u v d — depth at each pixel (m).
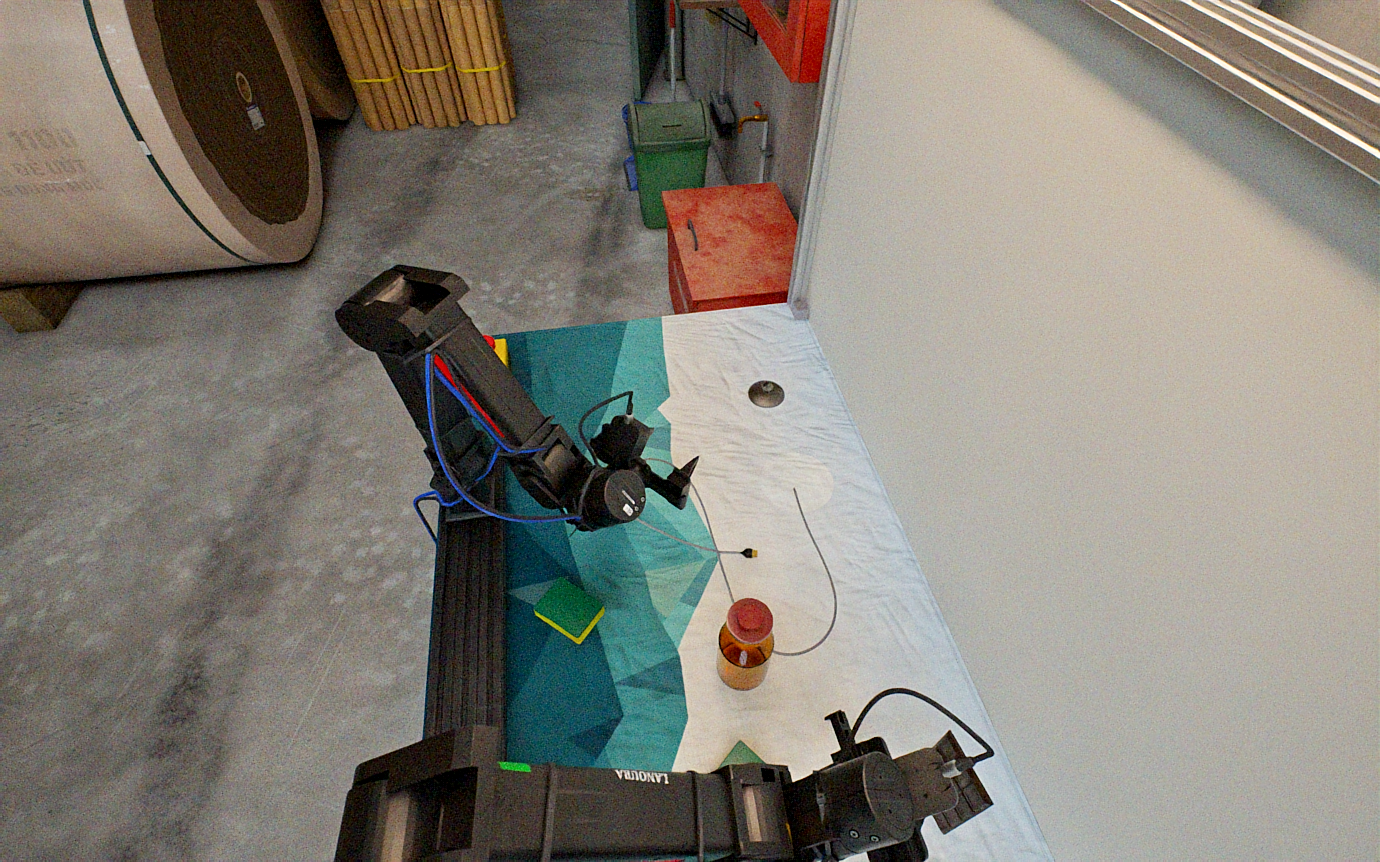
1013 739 0.793
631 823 0.414
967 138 0.717
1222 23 0.396
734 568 0.969
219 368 2.259
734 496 1.052
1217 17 0.399
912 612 0.933
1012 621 0.760
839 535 1.011
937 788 0.538
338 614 1.703
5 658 1.606
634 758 0.799
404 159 3.206
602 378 1.214
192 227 2.084
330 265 2.648
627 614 0.918
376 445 2.064
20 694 1.553
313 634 1.667
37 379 2.201
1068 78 0.562
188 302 2.476
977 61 0.682
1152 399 0.522
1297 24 0.638
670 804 0.439
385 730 1.526
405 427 2.115
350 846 0.372
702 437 1.129
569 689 0.849
